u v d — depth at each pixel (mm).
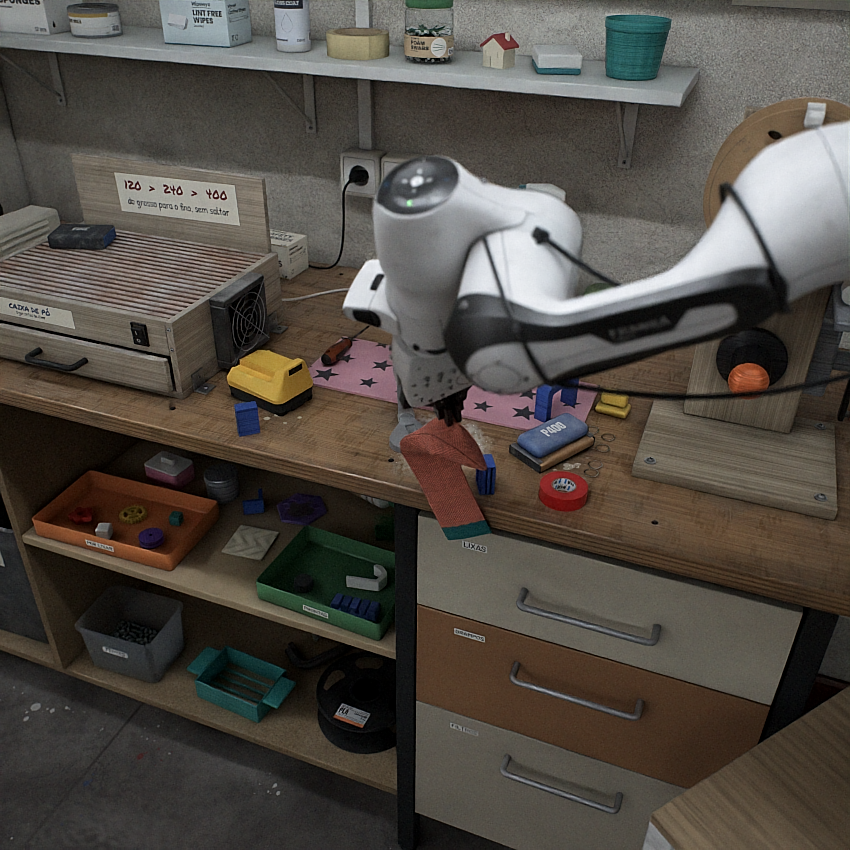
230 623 1910
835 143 572
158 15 1666
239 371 1273
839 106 961
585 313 626
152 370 1272
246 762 1789
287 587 1477
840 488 1123
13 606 1807
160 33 1614
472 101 1523
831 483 1102
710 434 1198
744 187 600
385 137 1619
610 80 1259
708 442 1181
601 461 1170
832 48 1282
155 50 1461
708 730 1170
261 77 1651
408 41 1349
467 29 1464
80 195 1558
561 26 1406
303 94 1637
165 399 1299
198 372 1315
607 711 1172
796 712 1104
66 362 1334
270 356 1283
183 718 1882
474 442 990
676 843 898
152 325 1245
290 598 1417
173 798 1717
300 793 1729
